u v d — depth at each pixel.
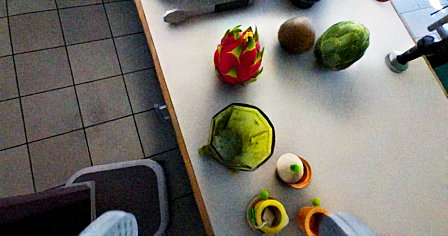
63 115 1.172
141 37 1.388
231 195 0.349
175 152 1.235
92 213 0.856
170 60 0.392
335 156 0.404
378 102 0.459
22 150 1.090
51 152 1.112
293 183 0.331
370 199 0.394
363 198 0.392
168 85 0.378
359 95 0.454
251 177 0.363
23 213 0.514
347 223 0.068
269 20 0.462
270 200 0.321
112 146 1.178
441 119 0.480
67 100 1.197
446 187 0.433
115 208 0.886
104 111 1.220
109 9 1.397
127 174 0.929
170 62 0.391
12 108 1.132
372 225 0.381
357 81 0.463
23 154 1.086
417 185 0.421
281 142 0.391
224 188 0.350
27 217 0.524
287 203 0.363
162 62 0.388
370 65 0.483
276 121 0.400
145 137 1.225
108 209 0.880
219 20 0.437
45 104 1.169
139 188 0.924
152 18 0.408
